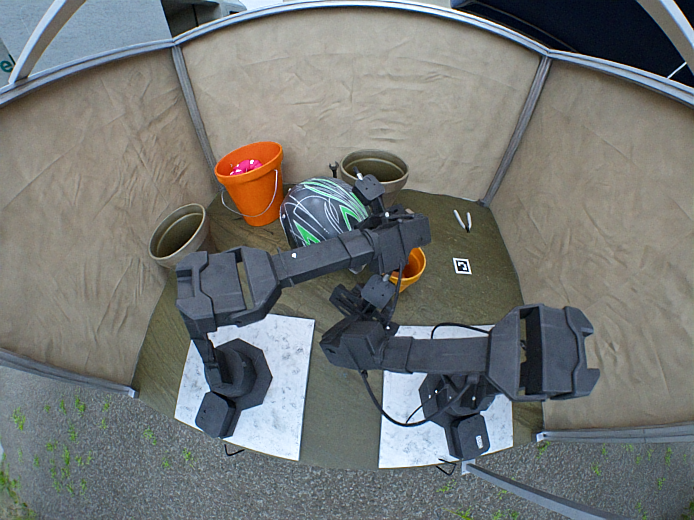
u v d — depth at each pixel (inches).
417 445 15.95
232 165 28.06
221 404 15.54
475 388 14.59
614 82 6.65
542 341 5.76
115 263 15.78
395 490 29.00
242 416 16.76
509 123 24.00
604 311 11.88
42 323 6.01
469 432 14.77
